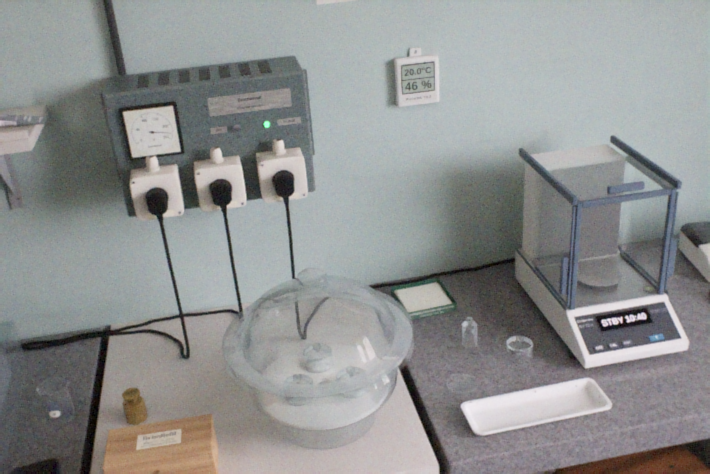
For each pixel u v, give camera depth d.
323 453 1.338
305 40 1.556
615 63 1.708
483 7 1.597
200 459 1.267
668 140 1.818
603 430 1.343
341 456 1.329
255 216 1.700
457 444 1.337
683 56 1.733
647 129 1.795
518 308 1.691
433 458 1.311
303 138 1.504
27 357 1.649
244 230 1.709
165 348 1.645
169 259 1.478
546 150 1.768
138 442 1.288
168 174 1.429
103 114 1.543
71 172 1.580
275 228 1.721
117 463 1.248
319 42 1.564
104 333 1.698
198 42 1.518
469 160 1.741
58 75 1.494
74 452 1.381
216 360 1.596
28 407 1.501
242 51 1.542
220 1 1.493
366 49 1.588
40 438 1.420
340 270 1.799
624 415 1.373
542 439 1.334
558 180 1.479
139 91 1.408
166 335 1.677
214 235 1.700
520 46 1.649
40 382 1.569
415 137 1.692
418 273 1.843
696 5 1.686
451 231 1.811
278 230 1.725
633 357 1.483
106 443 1.396
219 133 1.468
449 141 1.712
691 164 1.859
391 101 1.646
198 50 1.525
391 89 1.635
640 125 1.787
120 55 1.483
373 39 1.582
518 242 1.860
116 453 1.269
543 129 1.744
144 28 1.488
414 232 1.793
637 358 1.486
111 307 1.727
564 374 1.484
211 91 1.431
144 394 1.513
